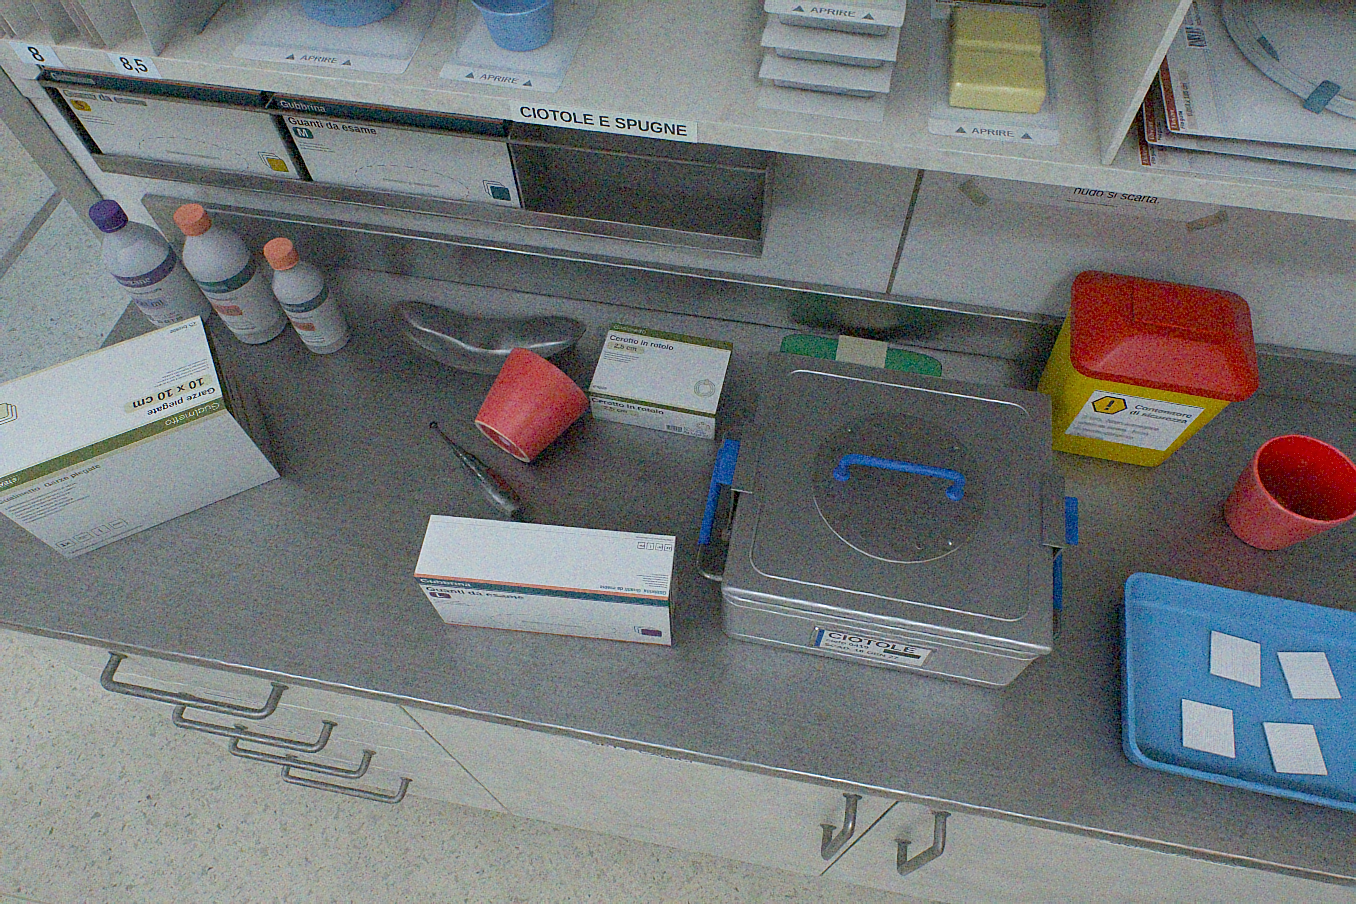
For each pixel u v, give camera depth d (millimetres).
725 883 1626
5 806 1706
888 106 594
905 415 908
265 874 1640
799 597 810
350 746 1277
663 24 642
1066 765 858
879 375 937
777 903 1608
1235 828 827
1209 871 932
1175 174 558
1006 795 844
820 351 1102
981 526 845
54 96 945
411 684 904
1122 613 916
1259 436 1047
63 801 1709
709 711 887
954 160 577
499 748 1083
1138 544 977
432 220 1112
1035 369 1101
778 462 884
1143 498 1006
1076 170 566
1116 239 940
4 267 2421
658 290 1120
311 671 912
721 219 973
